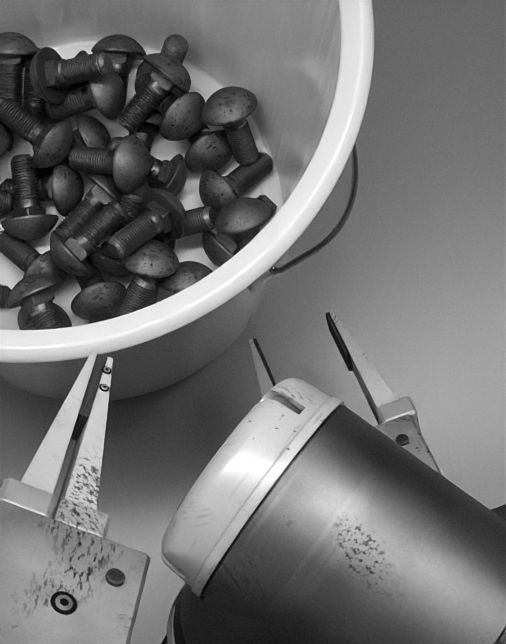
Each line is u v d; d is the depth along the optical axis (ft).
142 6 2.967
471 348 2.995
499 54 3.127
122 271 2.926
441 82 3.113
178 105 2.922
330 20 2.317
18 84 2.979
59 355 2.107
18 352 2.103
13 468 2.939
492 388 2.978
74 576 1.637
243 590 1.606
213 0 2.818
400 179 3.068
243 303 2.619
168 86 2.931
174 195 2.888
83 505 1.752
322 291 3.018
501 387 2.979
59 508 1.730
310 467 1.591
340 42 2.227
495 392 2.976
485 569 1.577
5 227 2.939
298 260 2.205
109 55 3.037
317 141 2.422
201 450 2.948
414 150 3.082
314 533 1.572
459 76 3.116
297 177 2.784
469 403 2.971
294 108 2.749
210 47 2.992
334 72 2.281
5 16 2.957
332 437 1.618
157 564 2.901
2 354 2.105
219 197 2.953
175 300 2.128
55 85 2.924
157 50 3.115
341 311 3.009
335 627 1.576
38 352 2.104
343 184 3.065
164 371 2.758
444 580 1.564
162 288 2.905
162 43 3.083
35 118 2.937
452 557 1.576
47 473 1.764
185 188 3.049
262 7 2.676
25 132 2.931
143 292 2.858
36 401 2.967
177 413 2.964
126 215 2.897
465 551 1.583
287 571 1.578
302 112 2.679
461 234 3.045
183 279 2.884
